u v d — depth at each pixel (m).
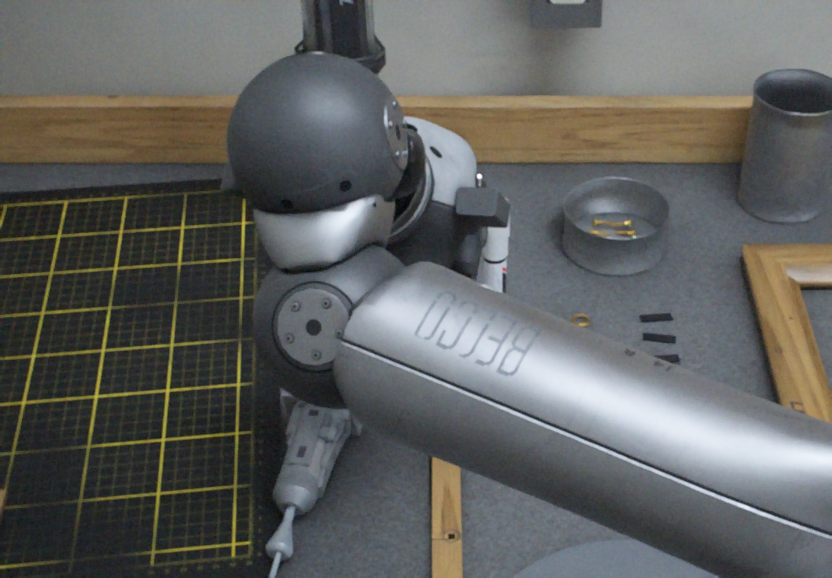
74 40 1.115
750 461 0.485
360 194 0.541
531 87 1.154
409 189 0.599
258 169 0.533
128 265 1.042
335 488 0.865
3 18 1.100
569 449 0.501
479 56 1.133
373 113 0.536
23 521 0.836
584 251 1.039
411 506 0.853
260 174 0.533
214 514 0.843
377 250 0.553
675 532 0.496
